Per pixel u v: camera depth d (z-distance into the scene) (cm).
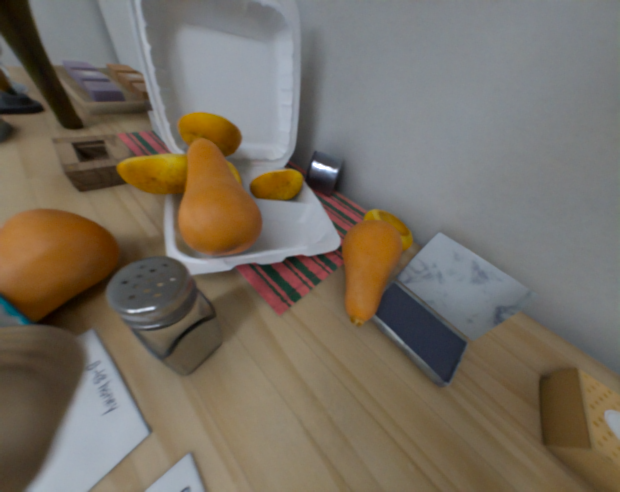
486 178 23.7
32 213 14.2
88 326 16.1
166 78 24.3
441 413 16.5
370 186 34.2
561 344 23.5
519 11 17.5
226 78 26.9
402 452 14.4
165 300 9.1
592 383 17.0
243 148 31.4
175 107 26.1
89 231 15.6
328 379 16.7
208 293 19.7
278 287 21.3
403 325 20.1
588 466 14.5
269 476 12.5
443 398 17.3
